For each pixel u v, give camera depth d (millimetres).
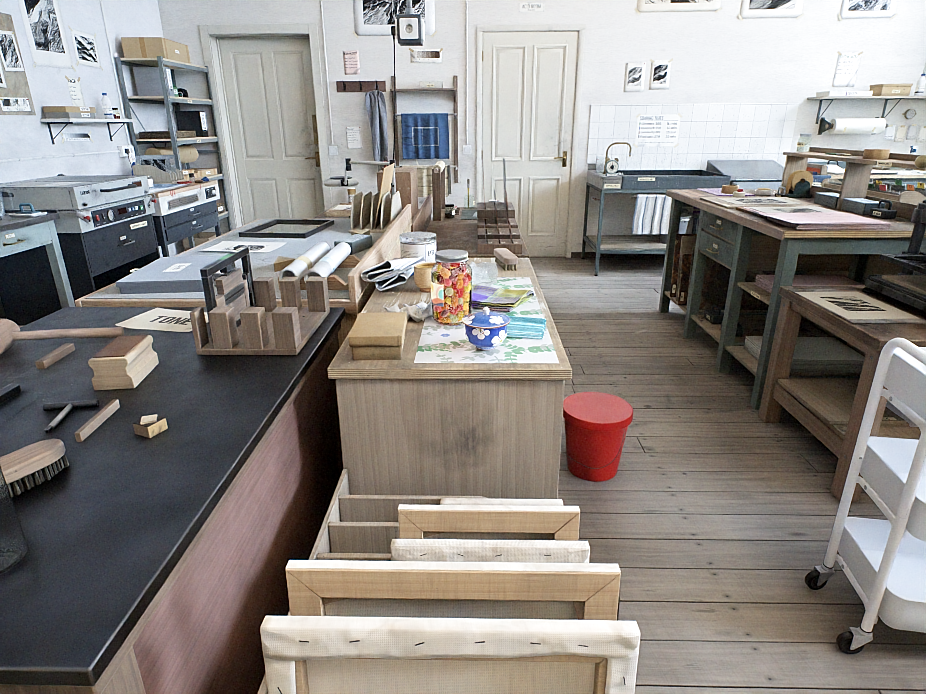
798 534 2038
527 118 5732
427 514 962
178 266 1838
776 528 2068
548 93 5650
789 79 5550
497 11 5405
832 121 5557
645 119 5695
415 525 969
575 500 2229
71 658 535
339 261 1844
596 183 5398
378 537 1095
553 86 5627
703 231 3590
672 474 2388
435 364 1179
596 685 632
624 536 2034
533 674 646
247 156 6084
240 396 1047
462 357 1211
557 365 1170
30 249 3399
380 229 2603
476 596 700
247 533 979
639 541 2009
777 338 2667
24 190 3286
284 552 1170
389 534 1092
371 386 1184
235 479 871
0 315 3654
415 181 3370
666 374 3331
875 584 1500
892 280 2377
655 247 5402
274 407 1007
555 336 1328
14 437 914
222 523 882
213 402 1025
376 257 1932
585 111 5694
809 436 2668
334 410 1567
